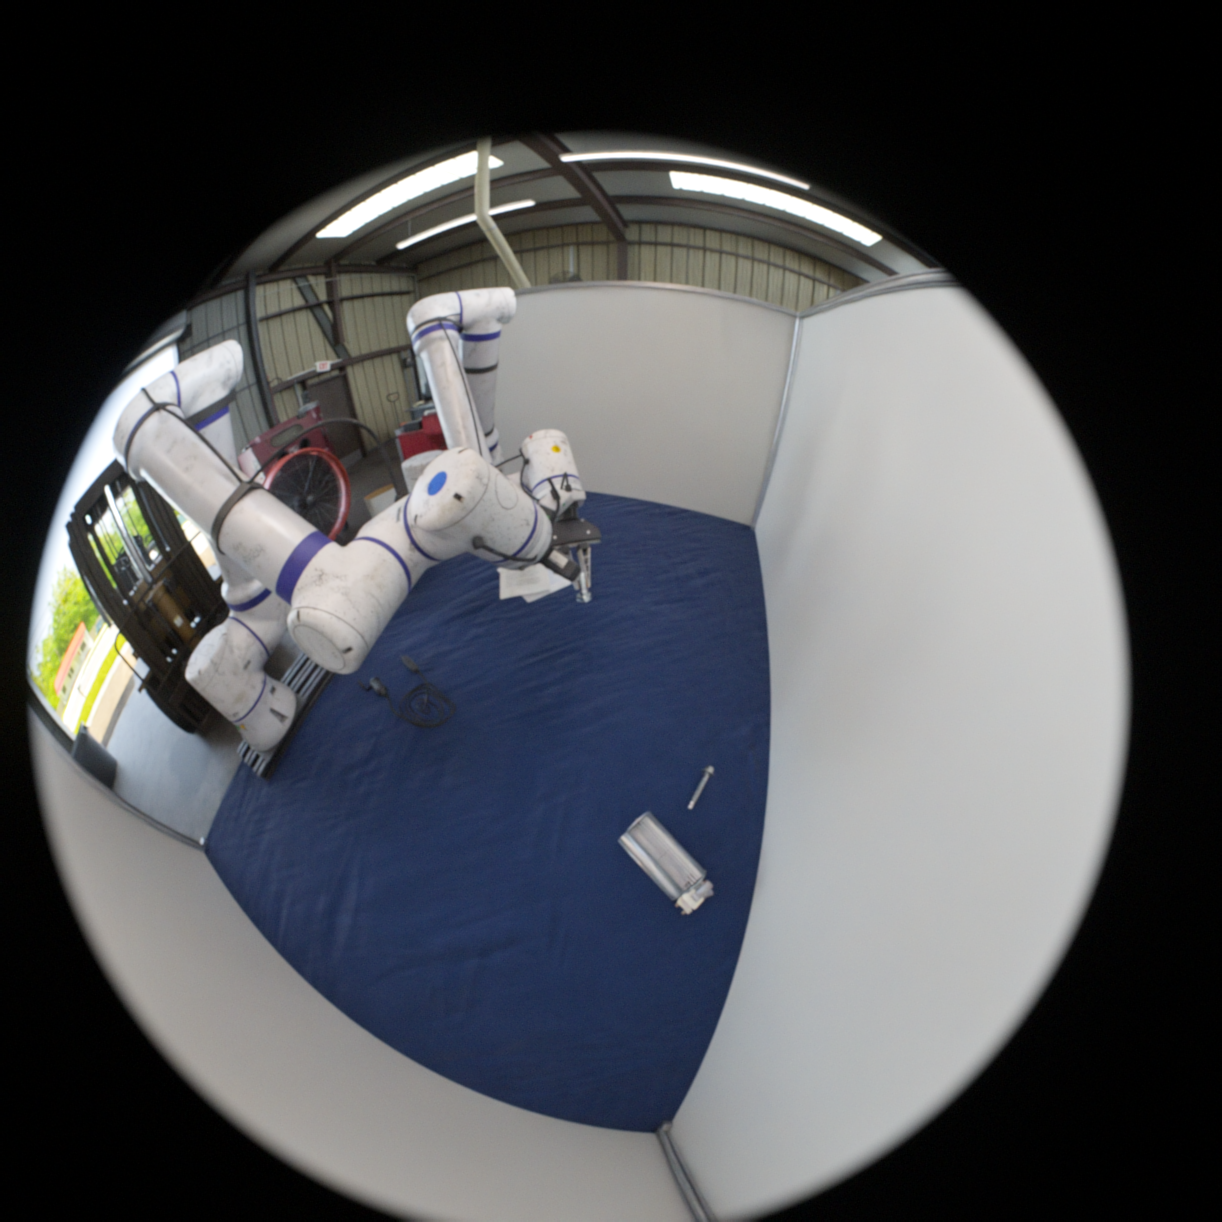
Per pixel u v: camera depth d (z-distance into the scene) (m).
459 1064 0.314
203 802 1.201
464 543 0.342
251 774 0.612
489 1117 0.214
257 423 2.579
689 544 1.119
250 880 0.455
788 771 0.546
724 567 1.043
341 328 2.650
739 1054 0.255
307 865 0.507
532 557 0.416
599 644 0.839
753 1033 0.265
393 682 0.780
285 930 0.411
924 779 0.206
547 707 0.736
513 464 1.363
